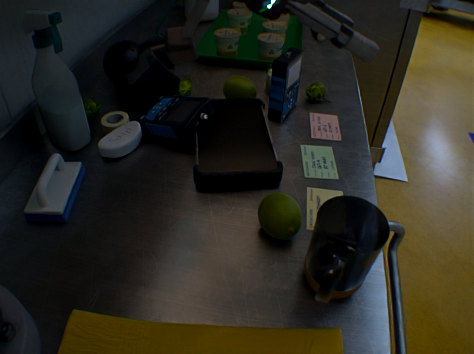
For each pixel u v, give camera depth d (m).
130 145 0.635
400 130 2.324
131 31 1.003
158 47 0.778
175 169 0.618
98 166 0.617
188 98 0.666
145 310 0.426
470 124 2.447
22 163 0.617
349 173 0.626
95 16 0.919
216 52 0.972
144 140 0.675
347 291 0.421
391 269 0.588
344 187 0.599
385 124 1.672
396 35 1.375
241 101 0.720
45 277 0.448
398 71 1.483
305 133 0.708
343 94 0.832
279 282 0.463
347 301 0.443
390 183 1.934
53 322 0.402
